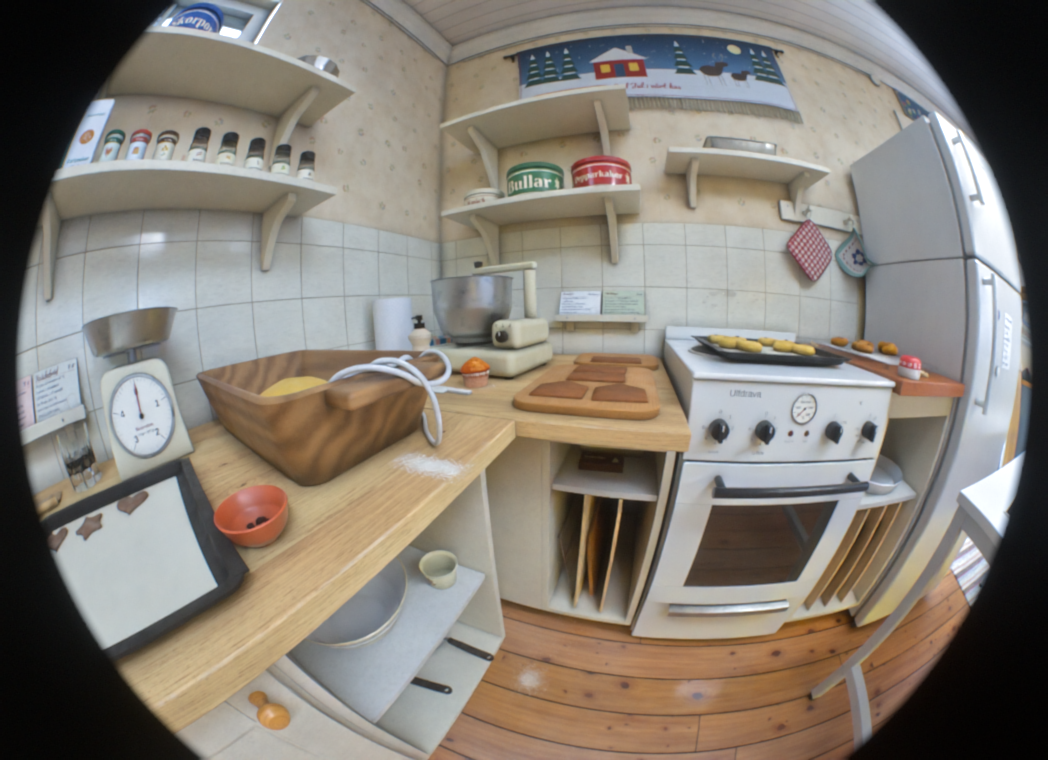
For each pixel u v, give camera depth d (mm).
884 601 247
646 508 789
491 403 584
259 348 561
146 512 128
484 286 795
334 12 389
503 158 1071
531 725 405
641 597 664
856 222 591
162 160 152
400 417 396
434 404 329
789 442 424
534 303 861
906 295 397
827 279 715
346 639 344
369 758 126
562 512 799
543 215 1010
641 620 620
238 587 110
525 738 363
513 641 700
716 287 899
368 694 250
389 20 610
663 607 588
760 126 676
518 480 665
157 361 233
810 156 620
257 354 556
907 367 281
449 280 786
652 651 602
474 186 1141
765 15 360
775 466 436
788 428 422
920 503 258
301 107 420
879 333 562
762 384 432
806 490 368
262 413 214
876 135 391
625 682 513
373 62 656
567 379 672
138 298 245
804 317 785
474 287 787
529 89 939
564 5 674
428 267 1182
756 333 839
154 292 283
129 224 180
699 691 412
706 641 580
